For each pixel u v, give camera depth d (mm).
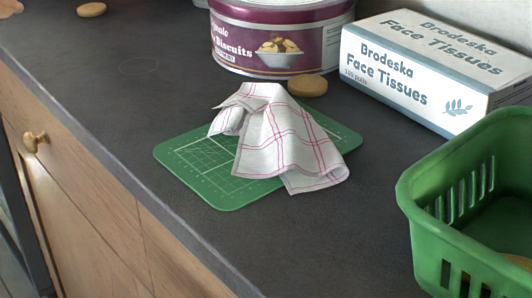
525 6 629
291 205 524
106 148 603
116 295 892
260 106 636
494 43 645
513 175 515
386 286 442
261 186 543
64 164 810
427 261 410
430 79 600
